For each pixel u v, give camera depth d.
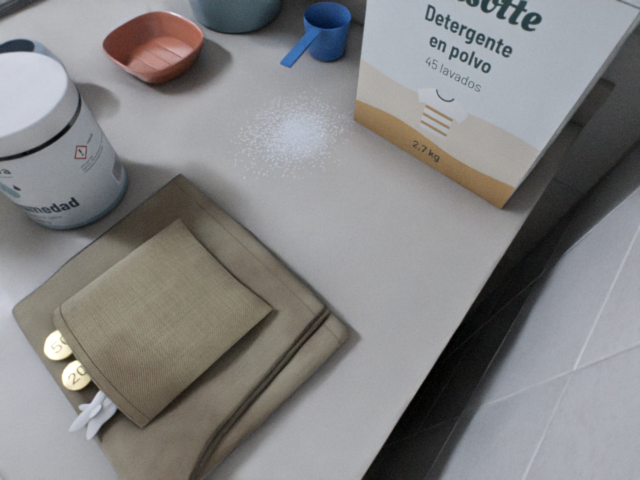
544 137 0.321
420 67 0.355
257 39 0.535
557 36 0.268
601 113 0.455
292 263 0.371
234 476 0.287
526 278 0.551
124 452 0.275
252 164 0.429
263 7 0.521
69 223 0.374
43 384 0.317
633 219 0.298
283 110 0.469
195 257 0.343
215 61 0.511
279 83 0.492
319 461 0.292
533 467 0.199
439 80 0.351
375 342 0.336
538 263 0.540
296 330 0.325
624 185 0.384
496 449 0.259
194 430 0.283
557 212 0.585
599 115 0.457
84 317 0.308
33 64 0.321
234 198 0.407
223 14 0.513
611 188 0.425
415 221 0.395
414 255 0.377
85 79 0.492
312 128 0.455
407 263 0.373
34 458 0.291
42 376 0.320
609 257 0.293
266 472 0.289
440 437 0.424
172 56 0.508
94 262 0.358
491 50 0.303
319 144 0.444
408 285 0.362
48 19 0.551
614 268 0.270
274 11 0.543
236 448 0.296
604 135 0.469
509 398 0.299
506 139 0.346
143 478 0.267
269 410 0.299
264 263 0.353
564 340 0.271
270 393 0.304
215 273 0.338
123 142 0.442
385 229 0.391
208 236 0.369
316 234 0.387
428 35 0.329
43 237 0.382
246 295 0.329
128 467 0.270
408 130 0.416
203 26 0.547
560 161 0.436
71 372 0.296
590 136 0.480
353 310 0.349
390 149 0.441
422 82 0.364
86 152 0.339
